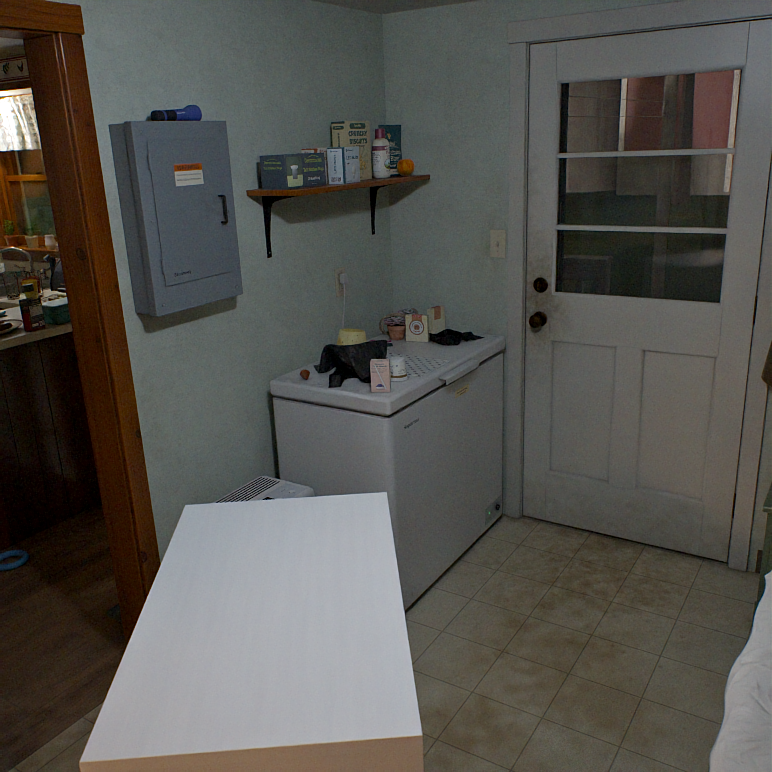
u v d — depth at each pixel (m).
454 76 3.053
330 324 3.126
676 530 3.097
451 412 2.872
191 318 2.481
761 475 2.854
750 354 2.779
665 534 3.127
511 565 3.089
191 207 2.284
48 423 3.489
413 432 2.643
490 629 2.694
